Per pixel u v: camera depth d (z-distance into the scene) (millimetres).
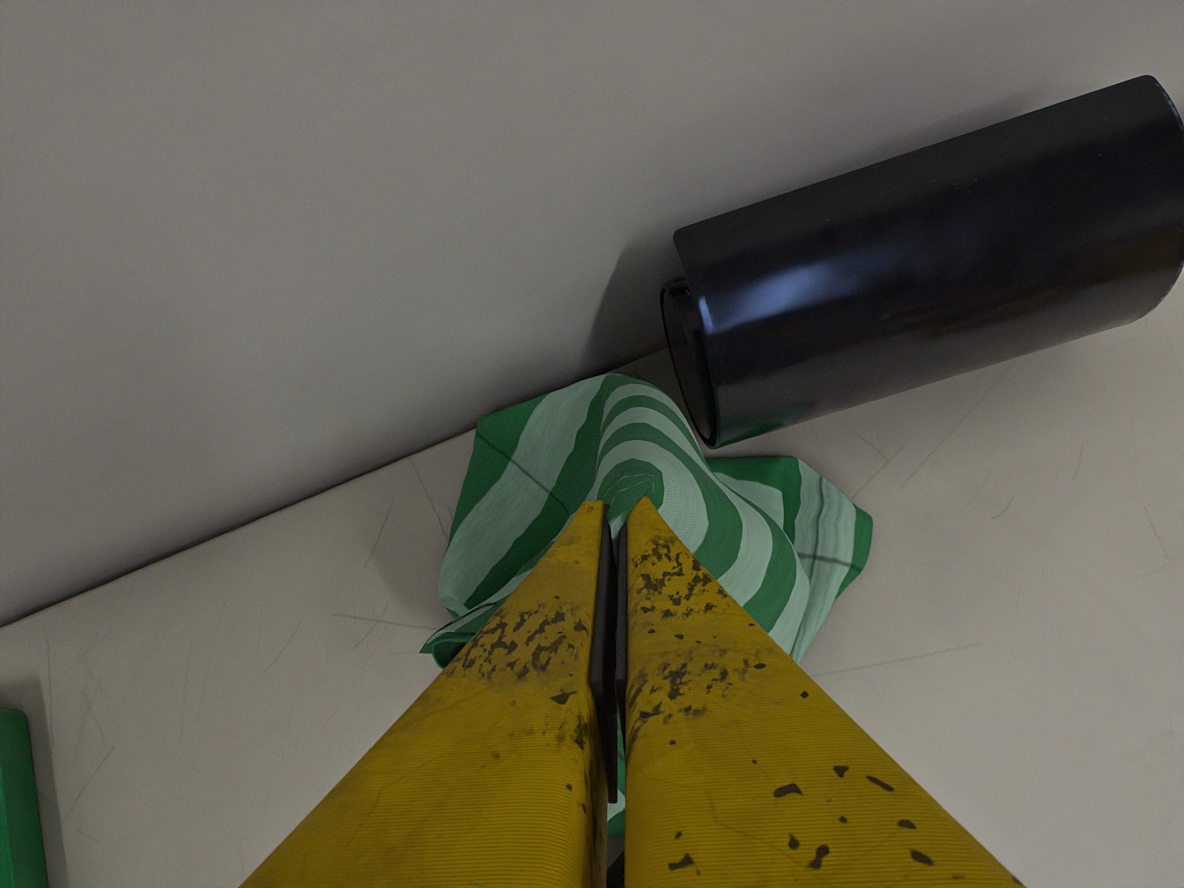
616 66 196
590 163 225
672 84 210
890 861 58
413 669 311
